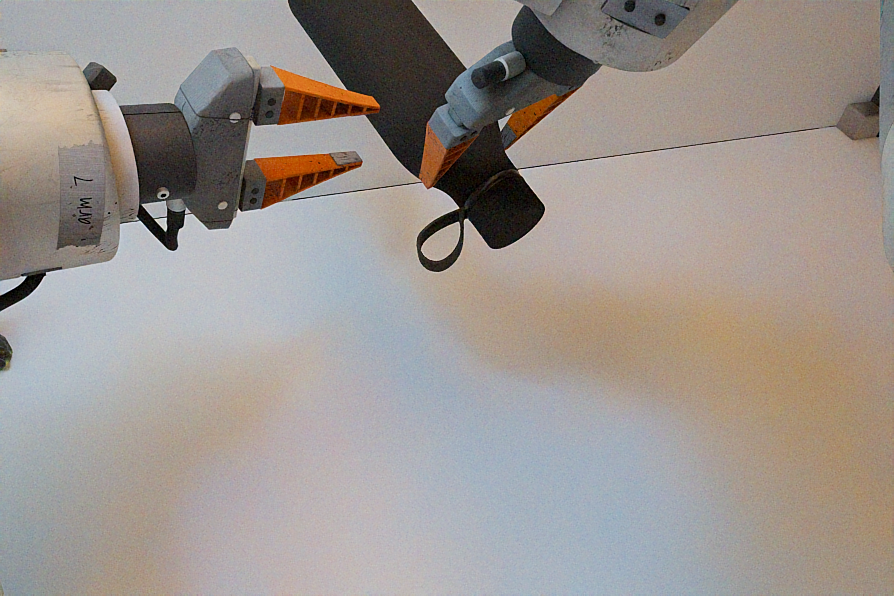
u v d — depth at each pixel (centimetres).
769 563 49.2
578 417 57.5
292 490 51.8
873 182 83.9
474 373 60.4
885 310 68.1
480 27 68.1
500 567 48.2
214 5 59.6
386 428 56.0
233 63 31.6
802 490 53.5
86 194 27.7
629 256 72.3
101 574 46.8
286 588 46.6
